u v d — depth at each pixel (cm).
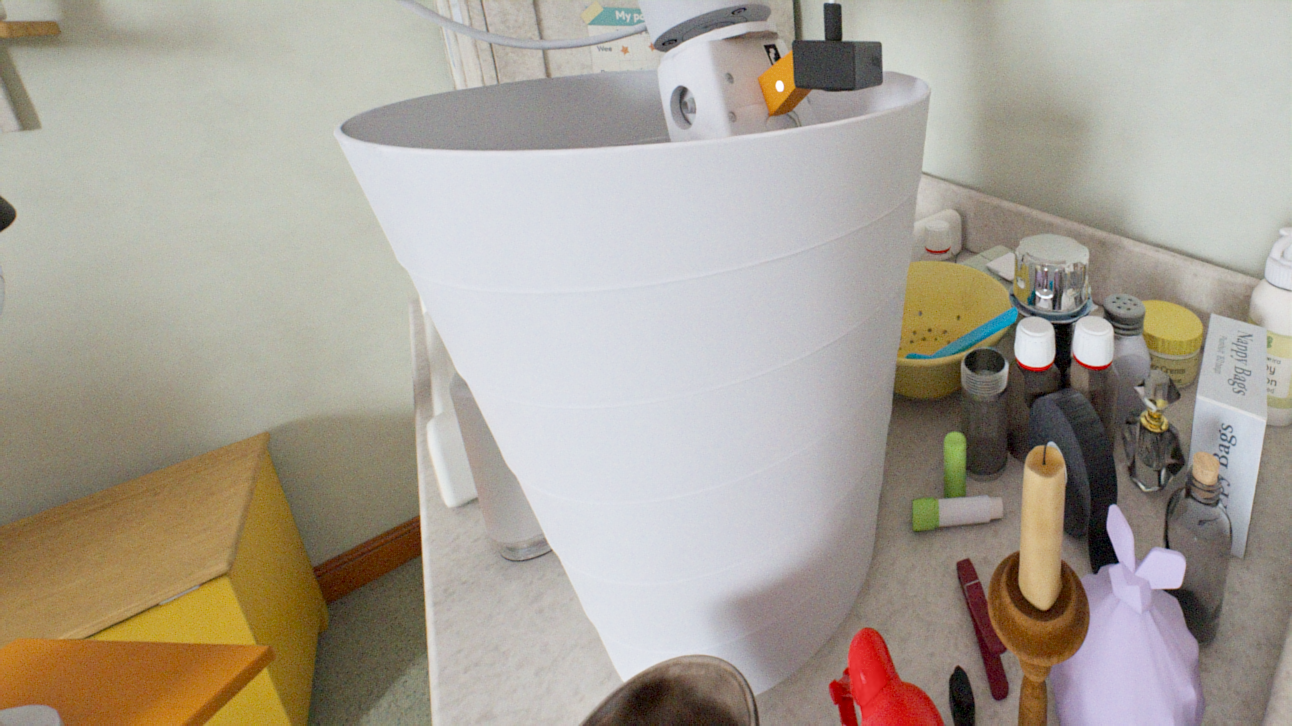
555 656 31.7
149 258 105.7
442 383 51.1
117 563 89.1
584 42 32.5
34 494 100.3
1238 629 33.2
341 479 131.0
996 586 20.4
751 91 31.3
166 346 108.8
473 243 17.9
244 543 98.2
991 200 80.0
